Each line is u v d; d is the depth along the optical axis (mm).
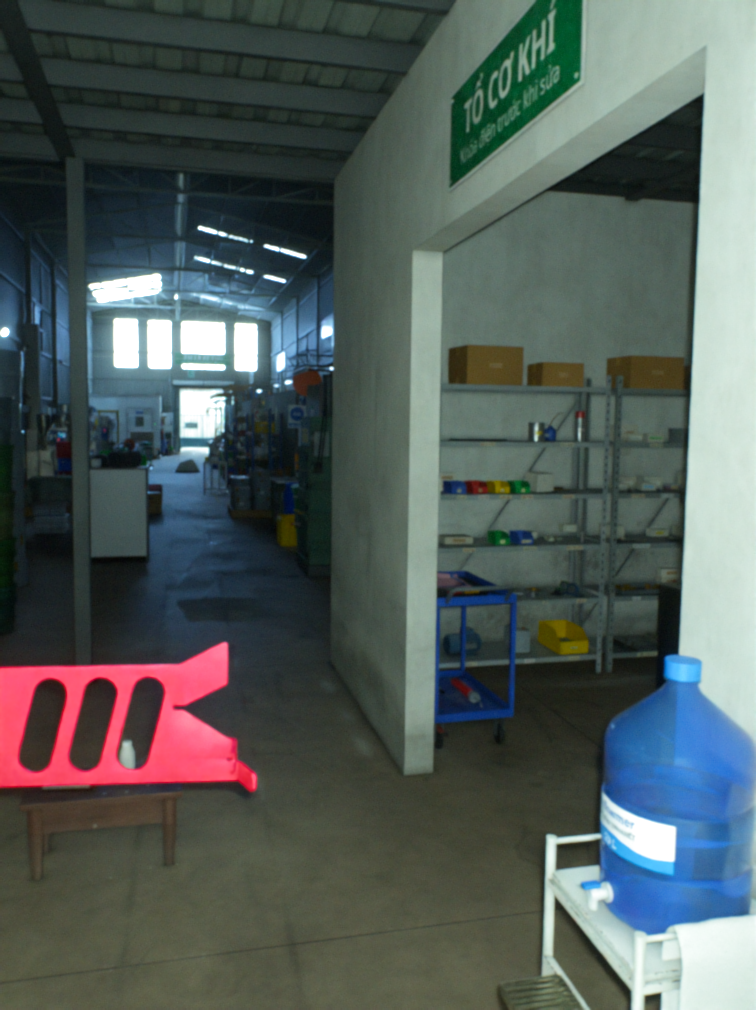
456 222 3315
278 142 4969
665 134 4887
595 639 6183
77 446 5348
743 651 1640
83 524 5398
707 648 1751
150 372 42246
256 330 43257
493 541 5654
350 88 4489
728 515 1682
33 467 20924
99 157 5308
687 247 6171
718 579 1714
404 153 3981
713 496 1728
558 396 6037
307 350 29173
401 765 4118
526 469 6027
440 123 3444
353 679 5205
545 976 1614
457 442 5416
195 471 27049
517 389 5480
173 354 42402
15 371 8280
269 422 15821
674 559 6375
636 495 5749
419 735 4082
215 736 1637
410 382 3920
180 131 4836
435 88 3505
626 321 6110
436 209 3506
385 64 3877
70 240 5232
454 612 5995
